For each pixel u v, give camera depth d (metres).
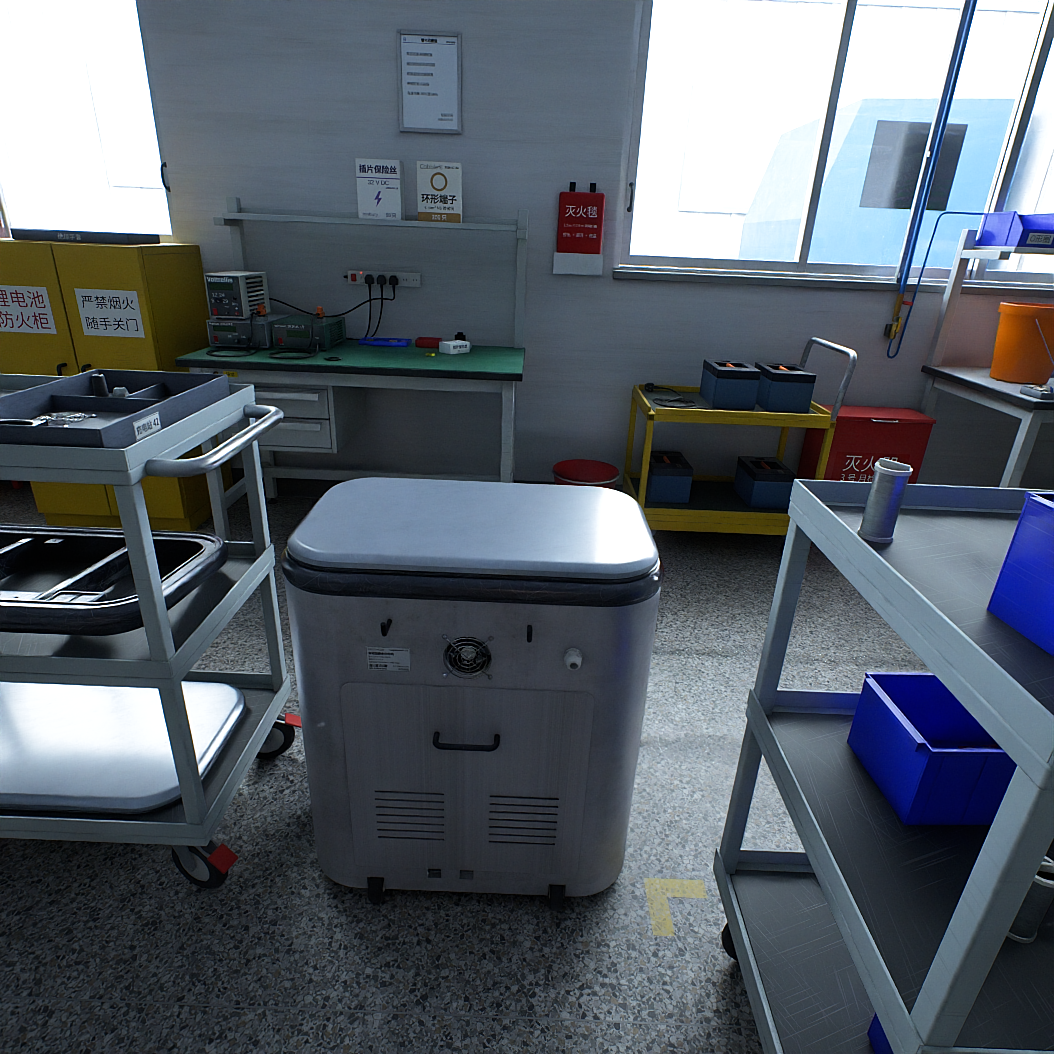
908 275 2.710
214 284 2.433
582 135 2.558
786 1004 0.948
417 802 1.157
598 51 2.451
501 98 2.514
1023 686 0.523
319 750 1.135
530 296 2.794
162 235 2.821
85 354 2.431
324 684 1.069
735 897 1.104
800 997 0.958
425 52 2.457
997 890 0.494
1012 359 2.472
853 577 0.717
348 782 1.141
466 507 1.177
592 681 1.055
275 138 2.577
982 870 0.508
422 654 1.039
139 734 1.348
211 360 2.276
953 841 0.804
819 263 2.858
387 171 2.421
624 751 1.138
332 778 1.148
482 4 2.400
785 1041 0.904
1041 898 0.664
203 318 2.764
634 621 1.026
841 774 0.900
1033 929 0.681
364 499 1.193
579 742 1.099
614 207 2.656
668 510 2.603
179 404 1.097
